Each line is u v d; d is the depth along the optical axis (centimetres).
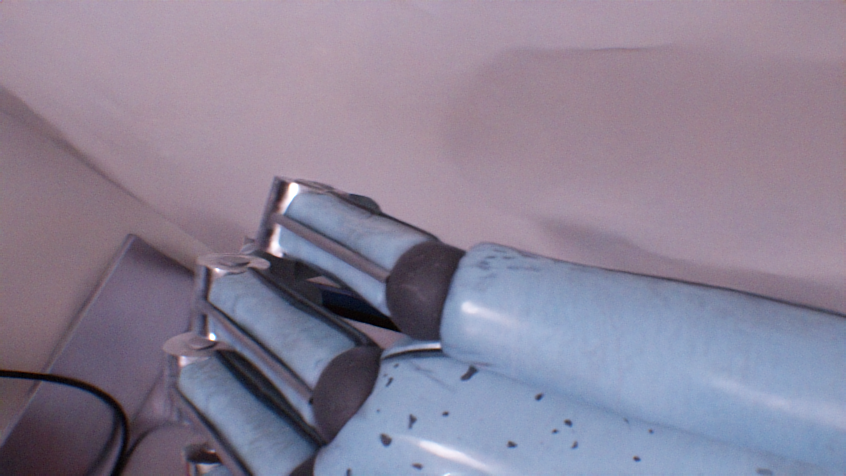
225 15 26.3
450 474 9.2
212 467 15.5
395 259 10.6
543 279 9.5
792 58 16.9
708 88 19.1
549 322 9.2
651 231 27.9
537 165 26.9
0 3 34.4
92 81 39.1
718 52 17.8
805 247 24.3
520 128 25.0
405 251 10.6
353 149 32.7
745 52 17.4
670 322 8.9
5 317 55.2
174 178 50.7
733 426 8.5
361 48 24.5
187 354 15.5
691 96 19.7
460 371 9.7
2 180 54.0
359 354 10.8
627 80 20.2
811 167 20.3
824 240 23.5
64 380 57.4
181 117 38.4
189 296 66.7
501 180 29.3
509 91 23.2
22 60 40.8
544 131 24.5
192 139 41.1
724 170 22.2
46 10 32.8
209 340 16.3
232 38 27.8
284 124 33.4
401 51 23.7
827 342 8.6
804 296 27.6
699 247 27.5
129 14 29.6
